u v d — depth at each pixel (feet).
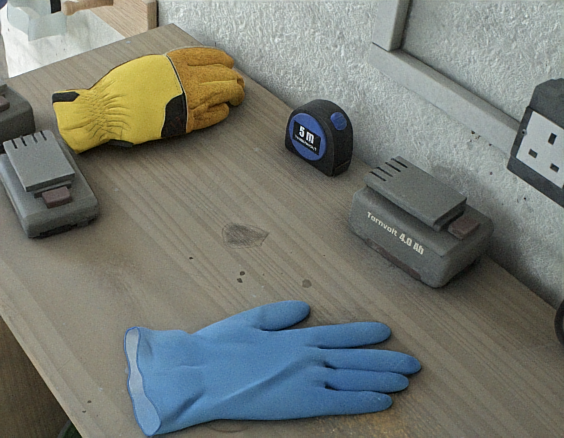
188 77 2.812
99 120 2.739
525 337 2.147
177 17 3.515
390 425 1.964
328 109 2.555
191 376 2.042
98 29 4.312
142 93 2.765
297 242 2.433
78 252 2.427
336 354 2.079
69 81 3.110
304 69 2.896
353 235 2.450
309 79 2.911
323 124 2.532
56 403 4.709
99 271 2.368
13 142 2.590
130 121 2.719
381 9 2.327
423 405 2.002
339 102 2.814
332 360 2.072
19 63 5.727
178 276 2.345
